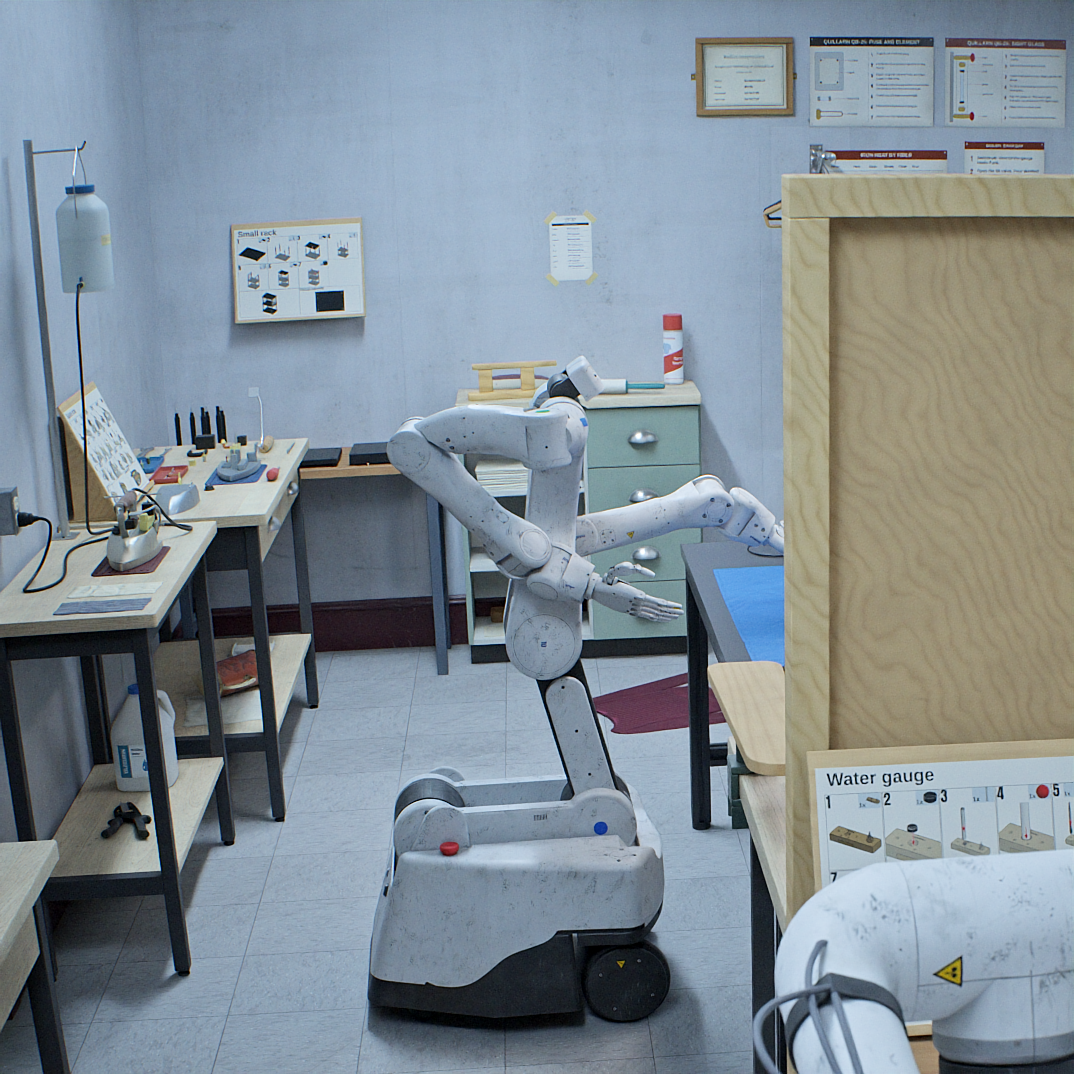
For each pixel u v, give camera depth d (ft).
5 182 14.165
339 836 16.785
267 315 20.401
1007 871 4.544
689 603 16.077
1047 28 20.489
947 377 7.074
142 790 15.521
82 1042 13.234
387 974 13.269
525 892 13.012
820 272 6.804
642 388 20.536
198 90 19.604
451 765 18.442
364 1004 13.790
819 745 7.482
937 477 7.213
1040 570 7.401
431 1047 13.187
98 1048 13.153
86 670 15.853
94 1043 13.221
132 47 19.000
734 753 9.846
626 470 20.716
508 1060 13.014
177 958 14.143
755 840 8.977
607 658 21.656
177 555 14.643
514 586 12.835
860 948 4.391
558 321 21.068
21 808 13.553
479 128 20.165
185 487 16.379
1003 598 7.425
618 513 13.495
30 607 13.314
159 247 20.174
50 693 15.402
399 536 21.741
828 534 7.173
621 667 21.331
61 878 13.864
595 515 13.455
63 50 15.985
